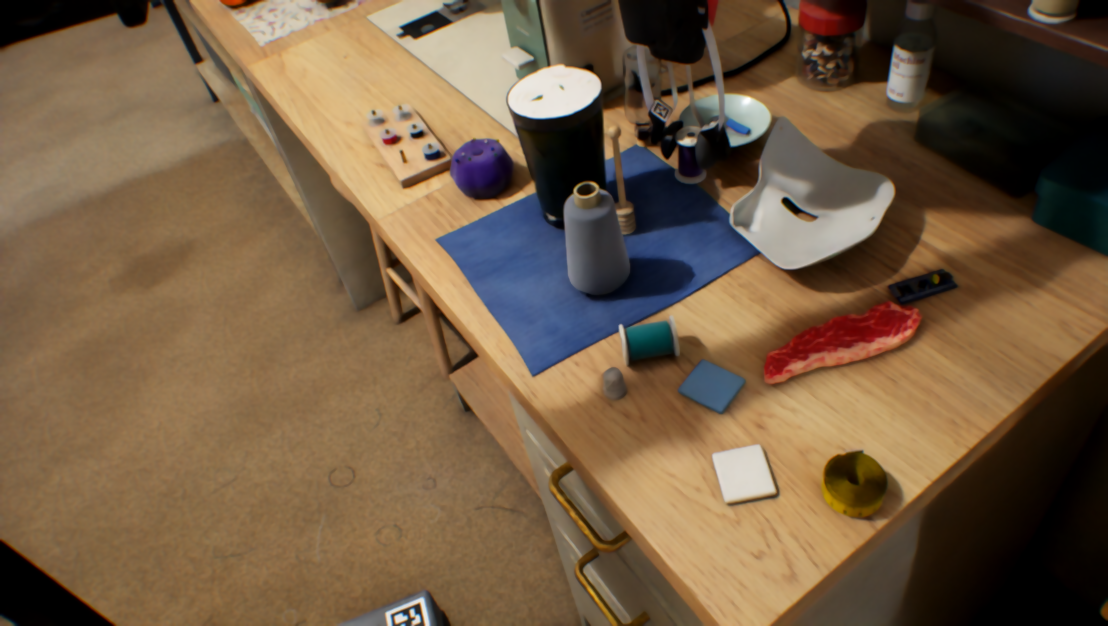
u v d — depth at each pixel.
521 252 0.754
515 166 0.855
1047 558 1.132
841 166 0.755
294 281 1.967
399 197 0.844
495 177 0.803
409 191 0.849
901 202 0.735
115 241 2.192
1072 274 0.647
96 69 2.995
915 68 0.790
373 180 0.873
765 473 0.553
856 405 0.588
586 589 0.809
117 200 2.336
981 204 0.719
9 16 0.392
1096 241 0.655
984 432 0.558
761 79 0.910
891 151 0.789
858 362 0.615
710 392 0.607
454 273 0.749
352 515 1.478
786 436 0.578
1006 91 0.825
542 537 1.396
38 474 1.646
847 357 0.609
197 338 1.871
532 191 0.820
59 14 0.400
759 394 0.607
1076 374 0.698
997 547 0.958
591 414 0.615
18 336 1.965
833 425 0.579
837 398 0.594
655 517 0.547
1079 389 0.742
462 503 1.465
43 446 1.698
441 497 1.480
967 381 0.589
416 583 1.366
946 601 0.946
